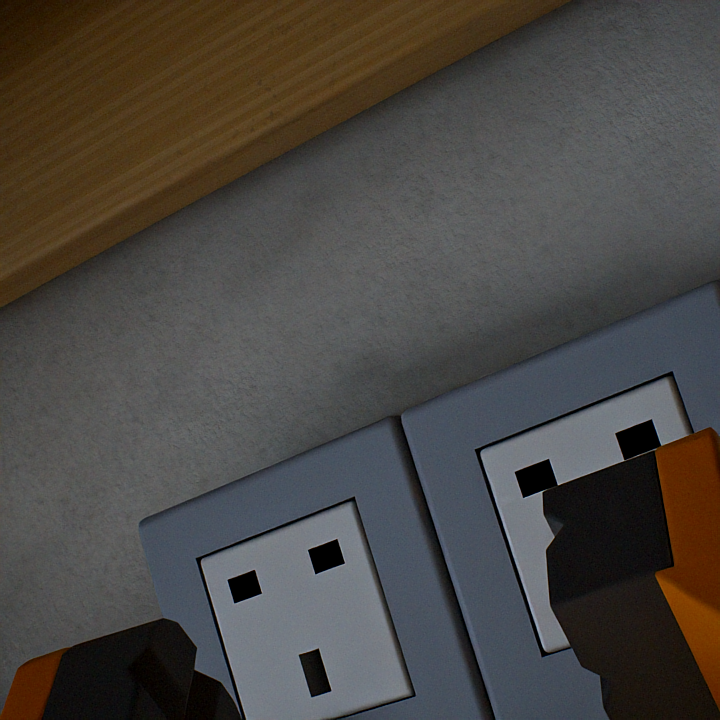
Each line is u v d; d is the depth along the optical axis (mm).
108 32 368
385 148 364
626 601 109
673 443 120
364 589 314
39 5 380
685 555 107
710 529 108
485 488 301
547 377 295
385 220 364
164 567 342
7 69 385
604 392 289
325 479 320
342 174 371
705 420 278
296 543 323
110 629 403
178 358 395
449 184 355
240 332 385
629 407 286
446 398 306
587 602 110
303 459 323
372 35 329
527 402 297
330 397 370
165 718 127
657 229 328
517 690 296
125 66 364
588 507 118
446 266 355
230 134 347
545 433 294
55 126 375
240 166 359
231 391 385
